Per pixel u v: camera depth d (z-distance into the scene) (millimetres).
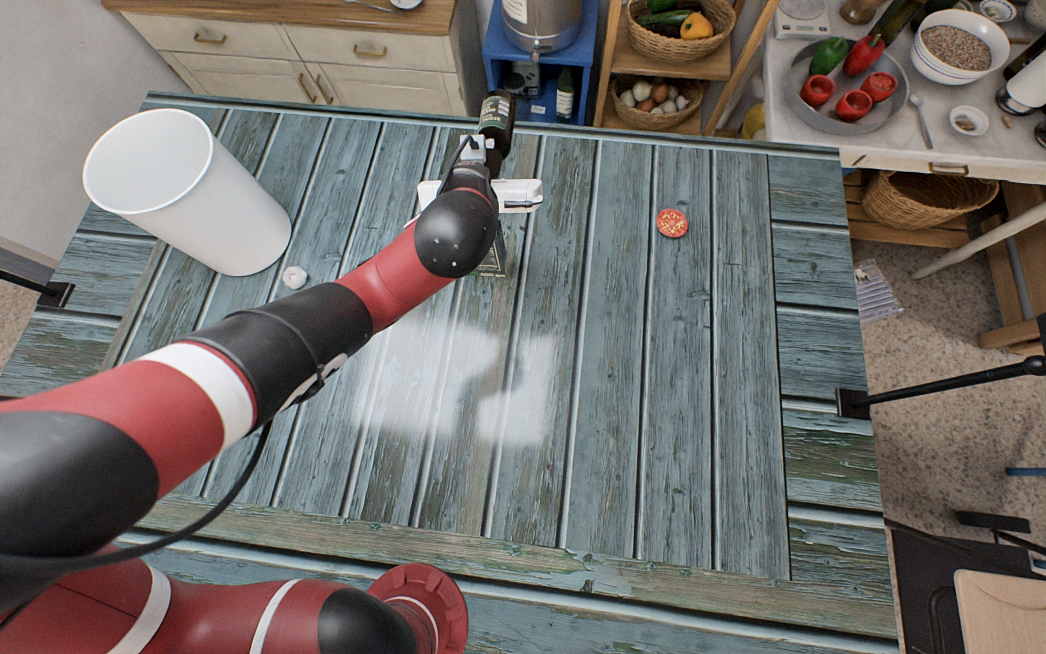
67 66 1337
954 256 1711
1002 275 1822
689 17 1332
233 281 1008
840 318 949
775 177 1069
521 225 1039
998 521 1460
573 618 781
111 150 813
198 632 459
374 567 814
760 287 974
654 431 879
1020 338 1668
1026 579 917
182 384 284
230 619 471
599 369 923
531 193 648
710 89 1808
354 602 501
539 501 842
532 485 852
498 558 814
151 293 1003
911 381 1777
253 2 1340
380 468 868
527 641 771
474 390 914
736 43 1609
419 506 844
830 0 1370
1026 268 1671
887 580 789
